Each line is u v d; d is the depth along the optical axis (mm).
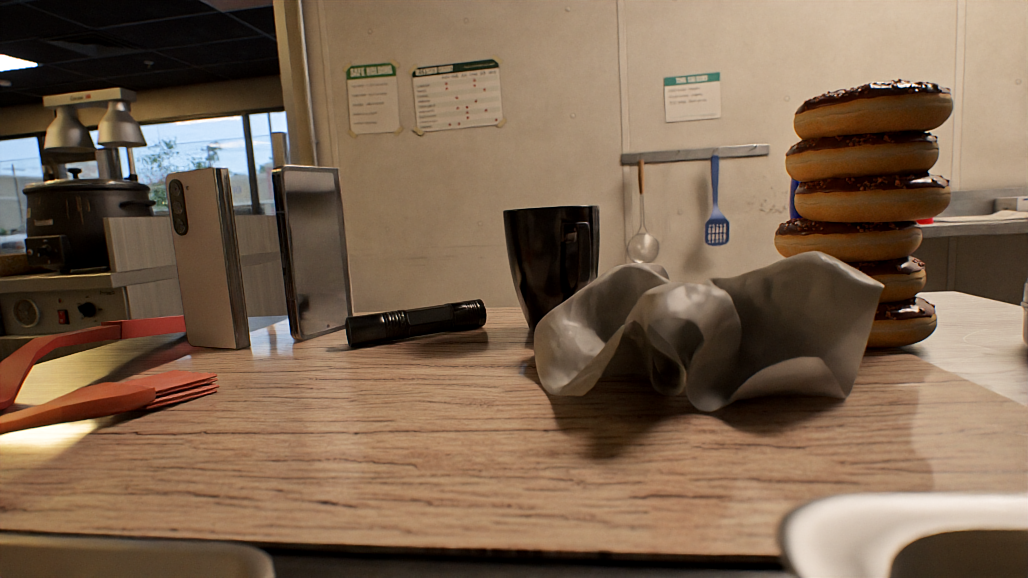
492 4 2051
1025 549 98
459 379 328
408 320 440
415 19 2096
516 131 2106
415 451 229
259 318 622
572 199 2115
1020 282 1943
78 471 226
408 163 2181
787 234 369
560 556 156
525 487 193
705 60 1980
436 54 2105
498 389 304
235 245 439
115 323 455
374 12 2113
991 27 1841
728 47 1963
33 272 1566
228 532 174
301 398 309
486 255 2192
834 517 105
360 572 157
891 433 217
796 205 367
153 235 1522
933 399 250
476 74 2094
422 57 2113
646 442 224
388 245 2240
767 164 2002
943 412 234
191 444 250
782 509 169
